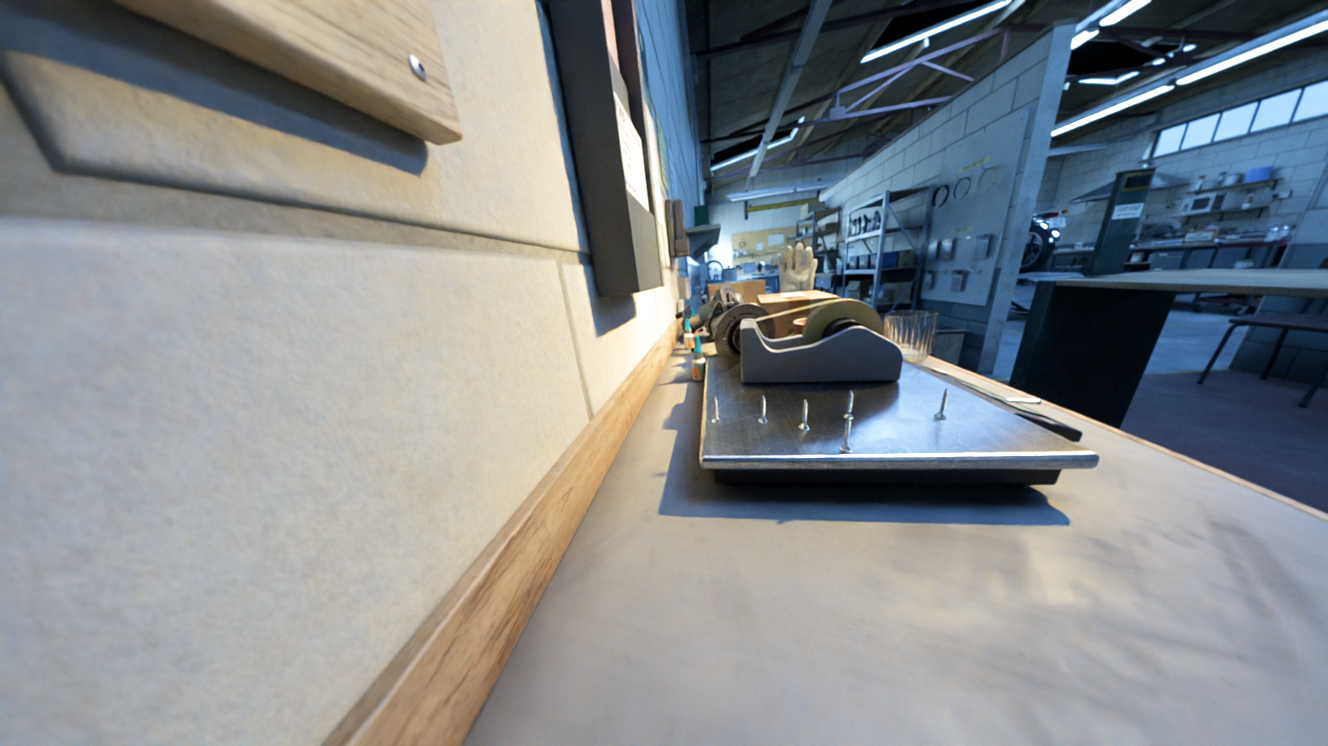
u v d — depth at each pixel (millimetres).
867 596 170
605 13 352
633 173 373
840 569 187
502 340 191
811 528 219
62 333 59
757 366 384
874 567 186
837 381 365
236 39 77
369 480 114
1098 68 4628
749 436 270
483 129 185
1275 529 173
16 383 54
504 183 202
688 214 1968
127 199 69
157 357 70
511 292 202
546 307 244
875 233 3193
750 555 204
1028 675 130
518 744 128
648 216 417
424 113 123
